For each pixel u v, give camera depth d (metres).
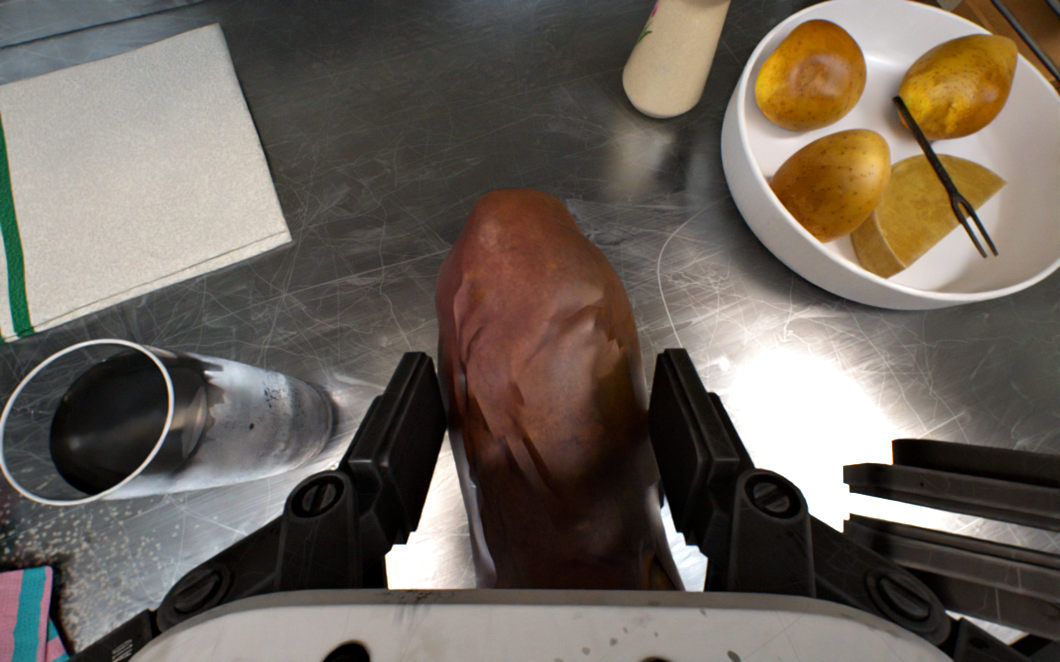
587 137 0.355
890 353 0.315
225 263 0.308
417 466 0.100
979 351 0.319
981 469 0.080
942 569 0.072
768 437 0.295
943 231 0.305
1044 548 0.283
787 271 0.330
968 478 0.074
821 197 0.275
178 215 0.313
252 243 0.313
